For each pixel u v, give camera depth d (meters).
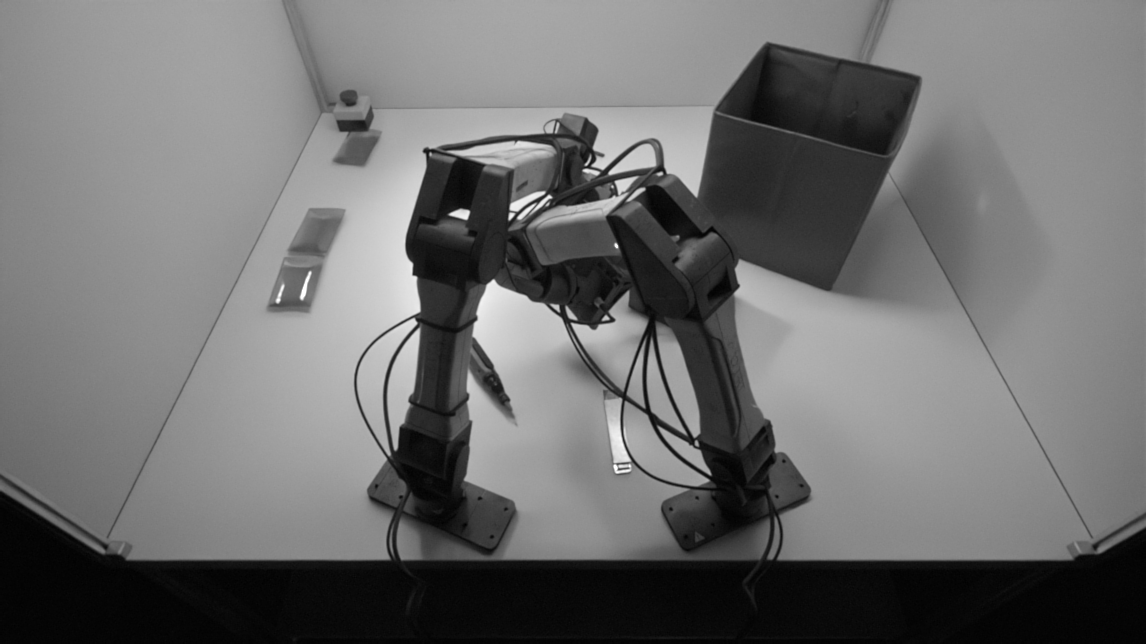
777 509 0.823
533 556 0.794
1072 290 0.832
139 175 0.881
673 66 1.434
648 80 1.460
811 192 0.983
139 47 0.882
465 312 0.680
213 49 1.061
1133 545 0.744
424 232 0.651
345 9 1.340
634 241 0.599
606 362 0.998
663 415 0.931
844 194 0.958
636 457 0.885
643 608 1.263
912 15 1.226
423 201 0.653
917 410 0.931
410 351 1.017
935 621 1.093
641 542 0.805
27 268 0.701
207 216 1.042
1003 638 1.424
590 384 0.970
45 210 0.725
